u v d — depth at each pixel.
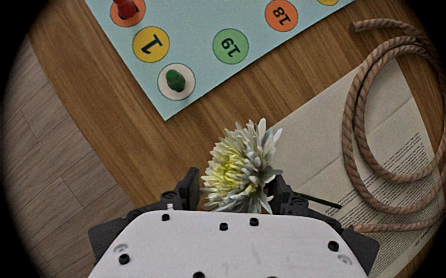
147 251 0.068
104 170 0.915
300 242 0.075
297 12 0.200
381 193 0.232
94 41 0.185
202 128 0.203
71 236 0.922
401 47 0.208
